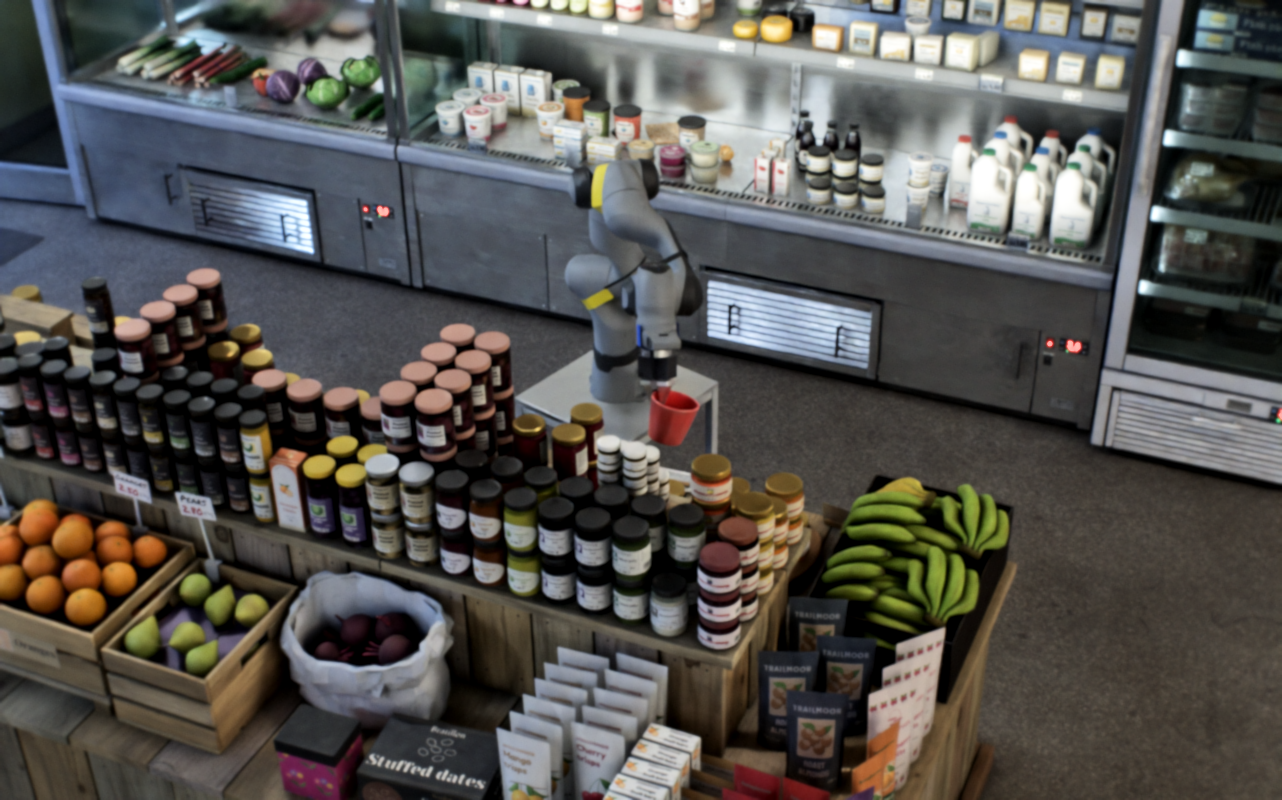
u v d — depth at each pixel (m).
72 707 3.458
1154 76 4.501
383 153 5.891
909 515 3.503
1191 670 4.411
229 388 3.462
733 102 5.959
